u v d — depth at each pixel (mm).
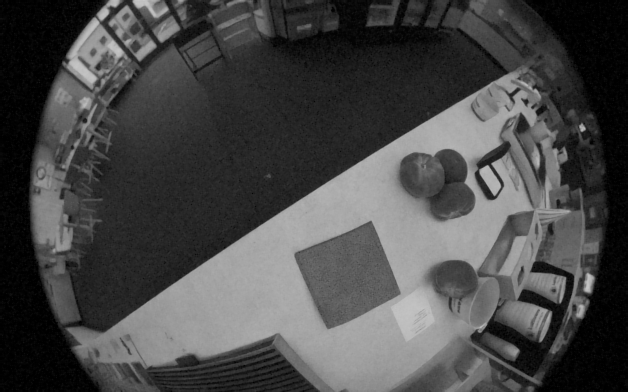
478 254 269
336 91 1413
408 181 259
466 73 1638
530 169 257
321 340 244
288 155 1264
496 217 286
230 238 1129
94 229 1112
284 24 1136
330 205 300
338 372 224
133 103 1673
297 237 289
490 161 246
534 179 250
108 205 1203
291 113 1356
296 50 1609
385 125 1323
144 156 1333
